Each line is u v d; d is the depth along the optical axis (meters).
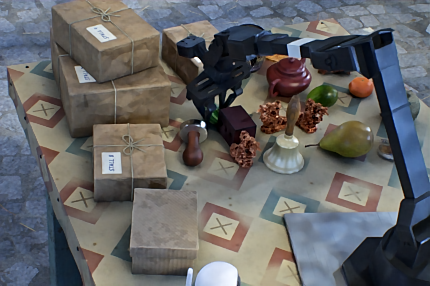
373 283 1.252
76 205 1.361
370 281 1.257
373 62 1.124
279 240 1.337
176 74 1.722
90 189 1.397
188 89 1.461
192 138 1.484
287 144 1.465
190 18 3.496
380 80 1.131
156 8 3.545
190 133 1.495
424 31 3.586
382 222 1.383
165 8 3.552
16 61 3.092
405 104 1.151
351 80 1.766
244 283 1.253
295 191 1.443
